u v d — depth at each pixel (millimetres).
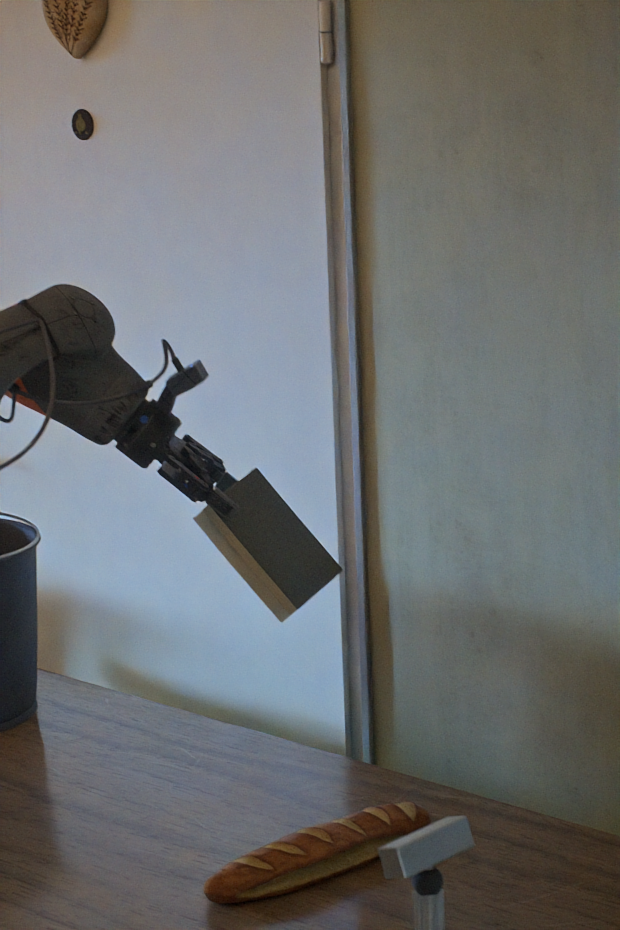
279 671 3073
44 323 2311
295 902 2399
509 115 2547
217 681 3171
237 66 2874
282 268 2897
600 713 2646
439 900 1774
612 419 2537
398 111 2664
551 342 2576
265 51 2833
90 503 3288
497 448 2669
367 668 2901
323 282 2850
